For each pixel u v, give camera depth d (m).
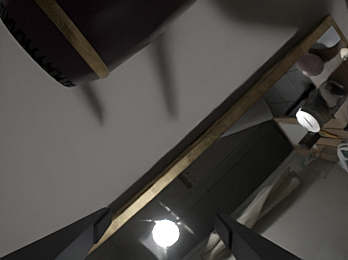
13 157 0.214
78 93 0.221
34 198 0.218
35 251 0.064
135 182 0.234
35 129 0.216
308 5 0.256
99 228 0.106
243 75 0.246
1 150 0.211
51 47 0.103
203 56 0.239
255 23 0.246
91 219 0.107
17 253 0.060
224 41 0.241
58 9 0.094
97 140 0.226
